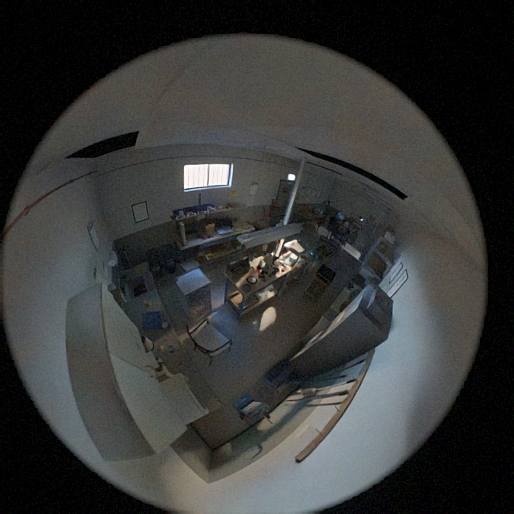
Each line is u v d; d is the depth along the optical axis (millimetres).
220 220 3878
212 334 2175
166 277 3418
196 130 824
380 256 2234
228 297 2971
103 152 648
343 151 578
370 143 257
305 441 567
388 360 642
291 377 2200
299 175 1963
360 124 173
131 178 1813
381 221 4956
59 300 393
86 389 251
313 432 622
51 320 272
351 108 120
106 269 1519
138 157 1624
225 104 301
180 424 590
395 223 4367
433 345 265
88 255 994
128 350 643
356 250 6308
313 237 6155
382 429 202
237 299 3040
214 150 2412
